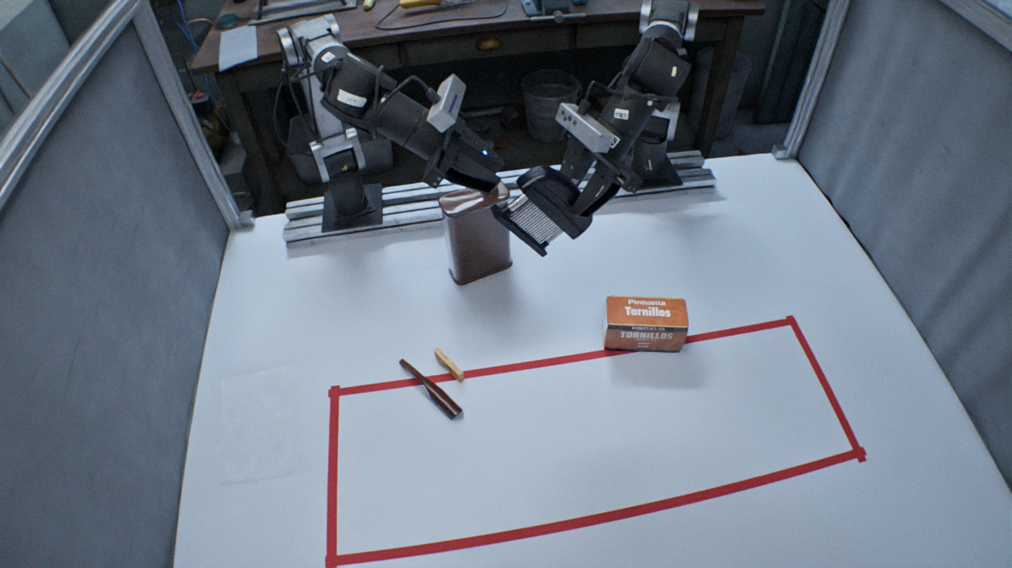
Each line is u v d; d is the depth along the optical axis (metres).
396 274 1.129
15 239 0.548
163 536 0.770
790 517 0.784
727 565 0.747
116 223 0.777
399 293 1.097
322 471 0.867
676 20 0.783
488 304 1.072
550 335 1.021
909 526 0.752
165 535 0.776
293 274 1.140
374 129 0.698
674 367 0.967
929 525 0.748
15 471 0.497
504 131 2.516
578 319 1.042
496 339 1.020
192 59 2.281
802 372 0.946
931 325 0.954
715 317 1.032
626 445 0.879
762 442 0.867
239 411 0.937
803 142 1.295
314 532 0.803
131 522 0.698
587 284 1.095
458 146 0.758
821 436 0.865
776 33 2.610
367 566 0.770
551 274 1.114
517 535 0.795
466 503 0.829
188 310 0.990
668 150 2.393
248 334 1.045
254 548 0.785
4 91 1.674
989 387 0.814
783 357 0.968
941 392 0.896
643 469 0.852
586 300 1.070
